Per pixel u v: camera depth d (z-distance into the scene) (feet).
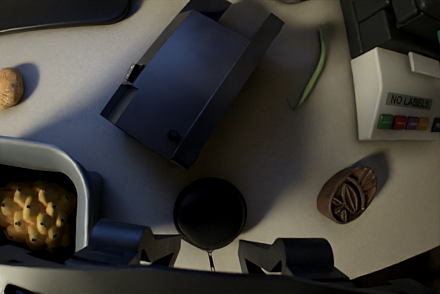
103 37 0.899
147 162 0.915
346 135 1.090
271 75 1.027
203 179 0.884
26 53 0.832
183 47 0.728
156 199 0.915
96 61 0.891
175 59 0.721
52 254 0.696
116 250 0.275
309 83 1.043
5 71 0.763
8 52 0.815
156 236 0.399
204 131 0.697
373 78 0.957
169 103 0.702
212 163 0.962
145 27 0.933
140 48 0.927
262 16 1.035
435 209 1.222
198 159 0.953
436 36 0.825
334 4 1.125
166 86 0.708
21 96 0.813
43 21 0.814
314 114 1.059
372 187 0.973
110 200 0.882
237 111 0.991
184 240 0.860
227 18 1.002
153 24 0.940
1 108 0.775
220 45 0.735
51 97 0.851
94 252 0.255
